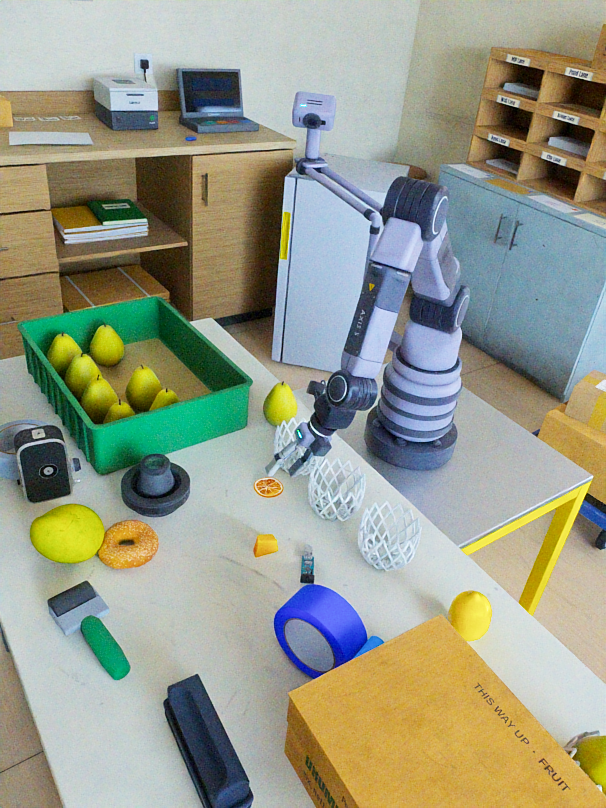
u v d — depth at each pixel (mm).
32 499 1050
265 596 953
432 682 727
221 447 1225
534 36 3182
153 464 1070
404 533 1088
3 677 1680
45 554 914
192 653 865
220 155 2779
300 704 690
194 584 958
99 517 983
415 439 1397
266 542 1006
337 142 3871
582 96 3031
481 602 885
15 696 1642
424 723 687
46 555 916
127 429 1106
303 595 831
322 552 1035
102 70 2965
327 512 1104
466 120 3639
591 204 2889
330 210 2648
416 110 3923
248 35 3254
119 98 2704
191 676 777
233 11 3155
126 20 2916
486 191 3084
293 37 3390
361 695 706
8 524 1017
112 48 2942
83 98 2948
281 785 740
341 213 2645
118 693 810
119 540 993
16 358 1403
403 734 675
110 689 813
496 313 3215
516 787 642
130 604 918
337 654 796
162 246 2896
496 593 1002
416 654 755
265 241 3133
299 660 853
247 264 3143
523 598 1691
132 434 1118
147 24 2972
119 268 3313
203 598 939
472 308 3336
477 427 1572
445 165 3262
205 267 3019
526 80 3246
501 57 3018
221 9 3119
